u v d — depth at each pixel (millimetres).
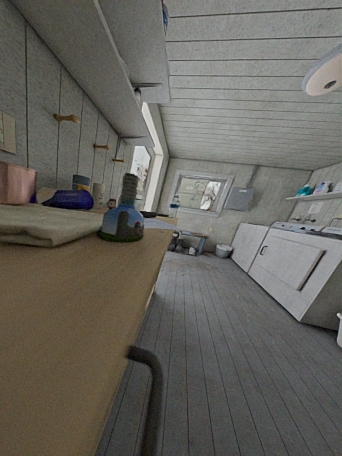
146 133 630
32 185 275
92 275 70
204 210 2205
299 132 1133
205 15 549
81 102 441
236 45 629
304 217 1735
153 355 91
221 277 1379
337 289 784
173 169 2105
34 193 286
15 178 243
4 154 301
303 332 804
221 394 466
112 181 747
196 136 1415
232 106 972
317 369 600
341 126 1005
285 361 614
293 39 580
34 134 343
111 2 378
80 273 70
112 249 113
